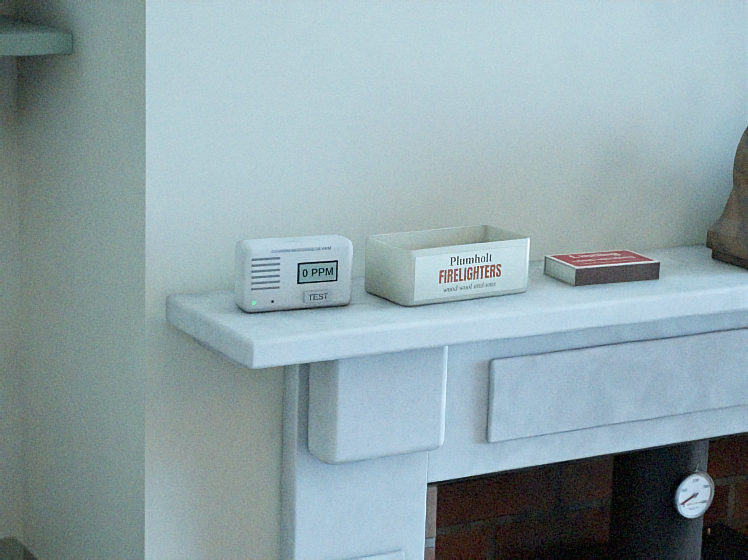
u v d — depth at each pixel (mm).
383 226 1988
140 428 1906
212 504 1955
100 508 2034
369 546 2026
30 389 2216
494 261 1892
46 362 2155
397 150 1976
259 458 1972
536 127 2062
